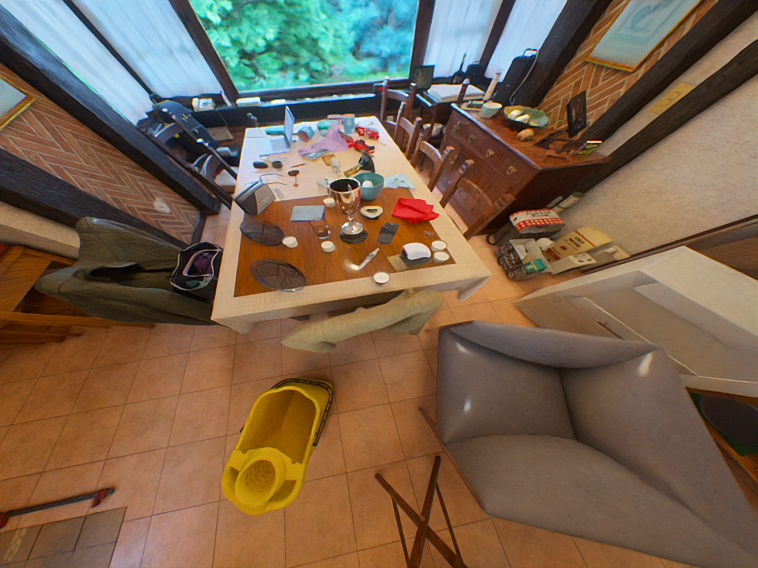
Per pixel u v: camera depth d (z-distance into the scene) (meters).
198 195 1.896
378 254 0.832
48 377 1.265
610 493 0.488
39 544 0.883
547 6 1.365
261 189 0.942
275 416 0.992
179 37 1.482
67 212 0.956
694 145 0.968
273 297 0.734
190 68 1.651
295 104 1.914
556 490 0.491
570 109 1.020
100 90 1.325
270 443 0.953
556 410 0.732
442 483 0.957
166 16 1.383
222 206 2.179
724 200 0.931
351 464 1.003
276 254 0.847
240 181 1.159
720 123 0.892
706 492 0.475
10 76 0.961
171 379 1.240
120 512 0.930
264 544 0.868
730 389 0.736
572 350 0.663
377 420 1.099
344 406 1.139
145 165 1.509
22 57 0.942
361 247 0.856
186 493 0.961
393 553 0.846
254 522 0.904
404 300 0.554
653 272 0.750
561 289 1.078
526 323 1.376
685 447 0.517
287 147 1.346
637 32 1.027
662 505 0.474
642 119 1.100
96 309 0.678
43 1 1.134
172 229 1.638
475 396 0.765
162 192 1.640
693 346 0.757
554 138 1.271
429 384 1.188
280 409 1.035
